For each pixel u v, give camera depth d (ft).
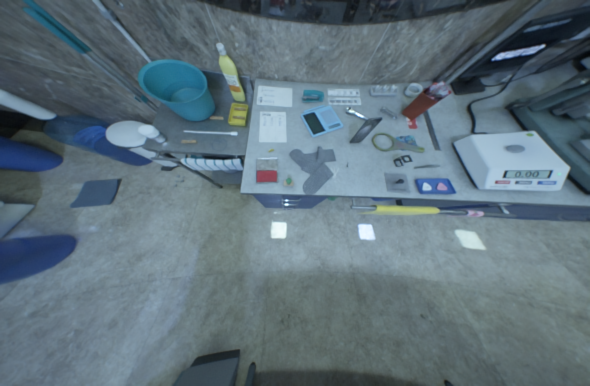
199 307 3.506
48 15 2.201
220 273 3.728
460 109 2.540
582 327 4.029
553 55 2.762
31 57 2.909
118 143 3.513
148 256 3.806
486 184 1.973
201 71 2.529
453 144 2.300
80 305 3.533
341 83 2.690
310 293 3.694
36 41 2.682
